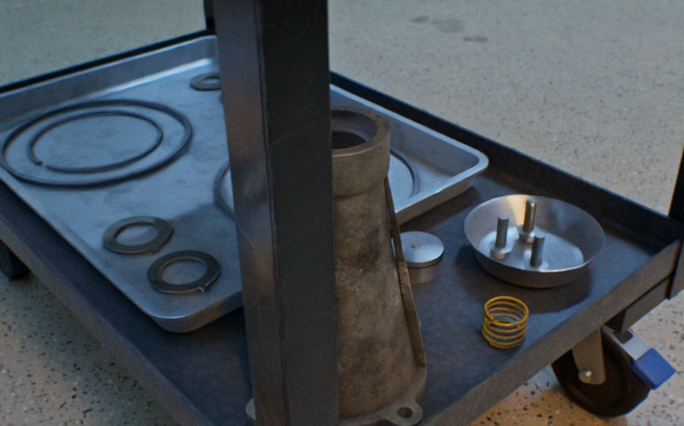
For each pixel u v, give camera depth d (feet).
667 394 2.670
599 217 2.549
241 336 2.107
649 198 3.702
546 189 2.677
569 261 2.358
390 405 1.843
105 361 2.829
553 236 2.460
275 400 1.376
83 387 2.724
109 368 2.800
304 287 1.250
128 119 3.181
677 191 2.327
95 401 2.669
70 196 2.694
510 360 1.867
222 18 1.059
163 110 3.247
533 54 5.188
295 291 1.240
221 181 2.767
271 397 1.384
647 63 5.044
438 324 2.139
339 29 5.612
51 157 2.924
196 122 3.152
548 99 4.613
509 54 5.192
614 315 2.173
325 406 1.416
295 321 1.269
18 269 3.126
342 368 1.764
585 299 2.221
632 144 4.144
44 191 2.723
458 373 1.984
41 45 5.411
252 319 1.327
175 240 2.470
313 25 1.053
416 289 2.265
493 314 2.125
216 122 3.151
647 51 5.212
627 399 2.453
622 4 5.999
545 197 2.479
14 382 2.747
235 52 1.065
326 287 1.286
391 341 1.800
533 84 4.791
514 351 2.048
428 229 2.518
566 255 2.384
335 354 1.374
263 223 1.179
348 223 1.630
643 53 5.184
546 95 4.659
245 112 1.102
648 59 5.098
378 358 1.785
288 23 1.025
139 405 2.652
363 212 1.634
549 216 2.475
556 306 2.197
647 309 2.304
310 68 1.079
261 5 0.986
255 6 0.994
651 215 2.407
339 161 1.544
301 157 1.134
